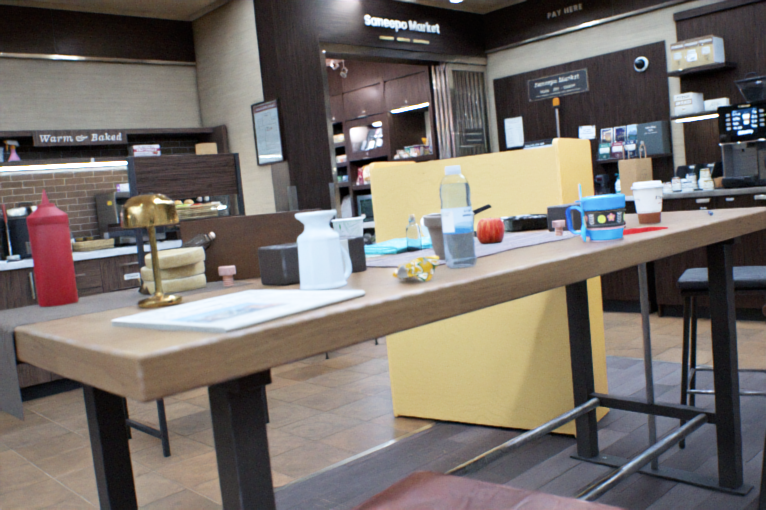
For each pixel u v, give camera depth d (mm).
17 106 5087
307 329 1008
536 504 933
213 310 1102
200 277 1516
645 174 5353
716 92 5313
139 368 842
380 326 1103
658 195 2092
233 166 3497
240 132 5671
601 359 3188
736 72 5189
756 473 2443
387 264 1623
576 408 2557
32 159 5003
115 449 1467
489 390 3174
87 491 2905
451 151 6602
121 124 5612
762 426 2872
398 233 3353
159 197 1278
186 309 1145
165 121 5866
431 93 6683
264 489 1075
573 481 2548
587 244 1658
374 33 5848
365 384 4184
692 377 3021
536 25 6373
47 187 5213
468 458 2873
